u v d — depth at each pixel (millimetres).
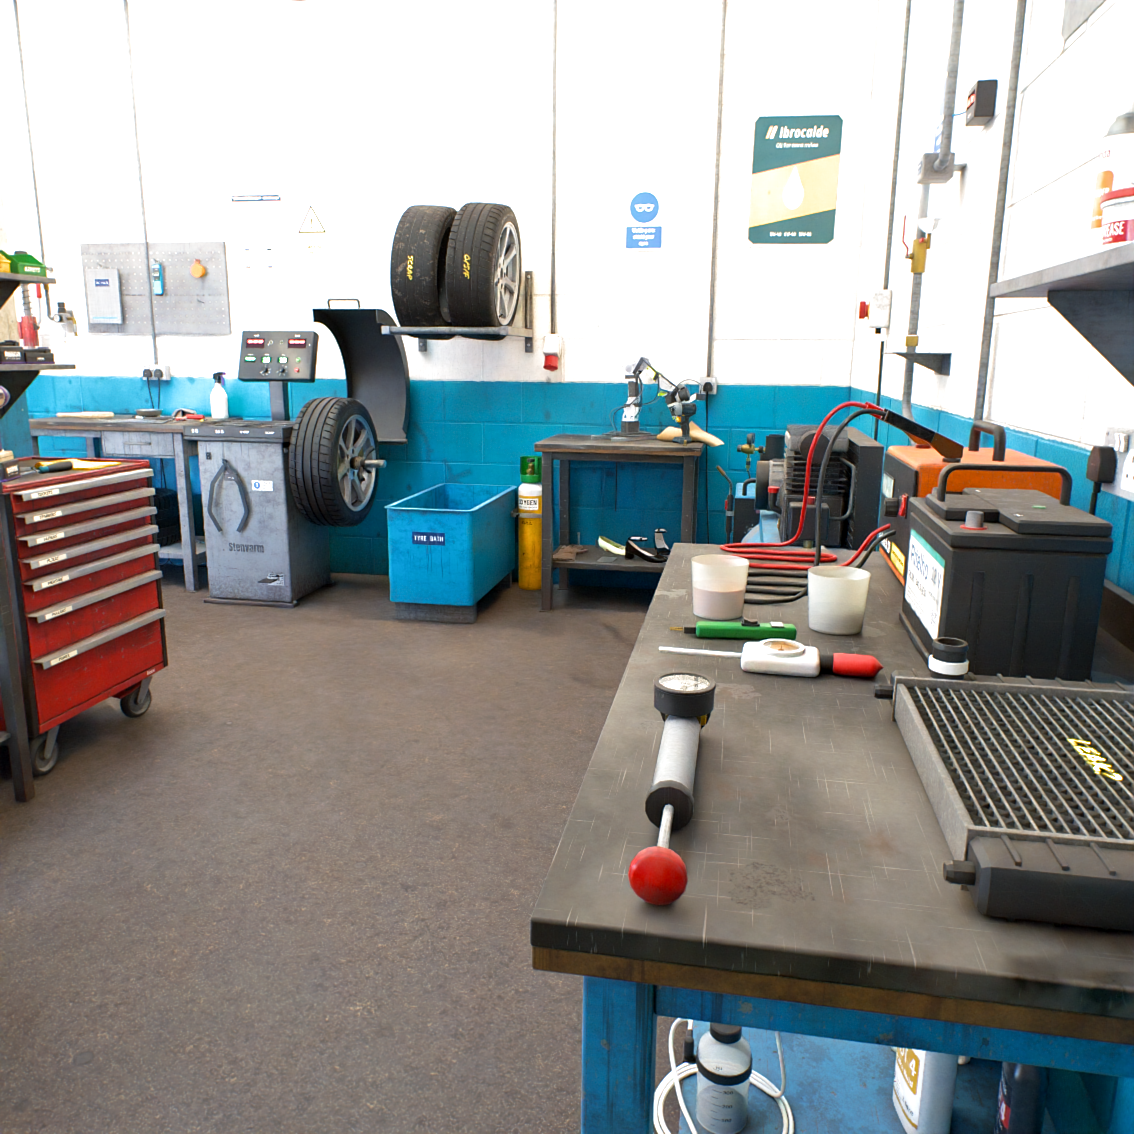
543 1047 1741
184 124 5103
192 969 1952
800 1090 1384
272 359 4924
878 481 2745
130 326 5390
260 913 2150
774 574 1578
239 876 2301
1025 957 576
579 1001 1866
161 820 2573
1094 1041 597
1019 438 1836
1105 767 754
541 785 2804
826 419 1647
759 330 4789
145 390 5482
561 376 5023
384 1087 1643
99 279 5321
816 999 587
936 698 909
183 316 5318
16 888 2241
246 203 5128
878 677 1081
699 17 4529
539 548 5113
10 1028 1778
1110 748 798
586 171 4776
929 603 1143
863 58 4440
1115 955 579
